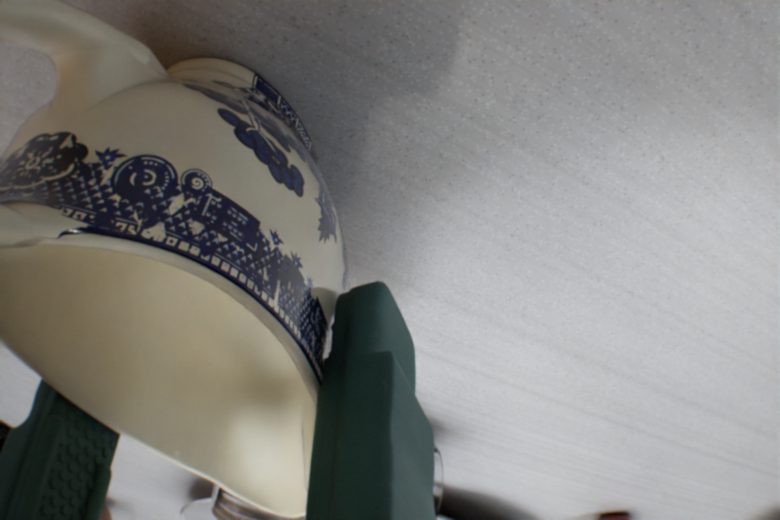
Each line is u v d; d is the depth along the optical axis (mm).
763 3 138
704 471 377
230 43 167
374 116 183
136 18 162
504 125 180
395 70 170
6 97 188
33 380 376
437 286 245
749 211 195
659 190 193
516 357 281
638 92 165
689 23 147
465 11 153
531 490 422
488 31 157
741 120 167
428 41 161
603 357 274
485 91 172
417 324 267
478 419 336
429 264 234
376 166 199
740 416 311
